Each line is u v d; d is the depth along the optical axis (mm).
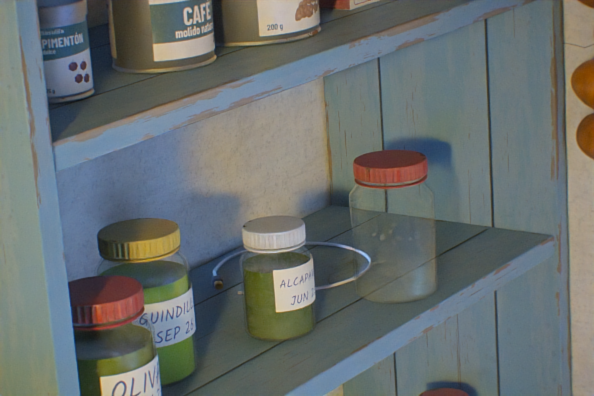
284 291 1534
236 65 1387
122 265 1501
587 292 1849
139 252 1428
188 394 1445
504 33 1778
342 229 1878
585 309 1857
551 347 1847
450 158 1861
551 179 1791
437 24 1564
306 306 1554
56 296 1182
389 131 1900
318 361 1499
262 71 1357
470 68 1815
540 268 1828
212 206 1805
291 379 1463
